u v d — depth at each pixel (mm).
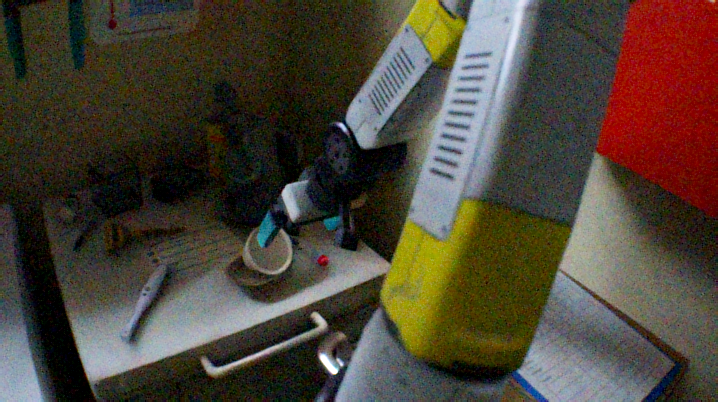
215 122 1162
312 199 631
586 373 506
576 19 231
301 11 1280
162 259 871
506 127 233
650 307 697
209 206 1059
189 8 1110
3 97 873
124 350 660
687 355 645
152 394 681
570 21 230
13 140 936
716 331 597
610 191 726
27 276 861
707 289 606
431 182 278
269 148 967
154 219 981
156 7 1050
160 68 1140
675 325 660
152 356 664
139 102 1144
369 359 263
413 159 1077
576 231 794
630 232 709
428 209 273
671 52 419
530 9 227
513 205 241
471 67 265
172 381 696
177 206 1039
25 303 695
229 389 799
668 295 666
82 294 742
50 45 907
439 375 248
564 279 672
